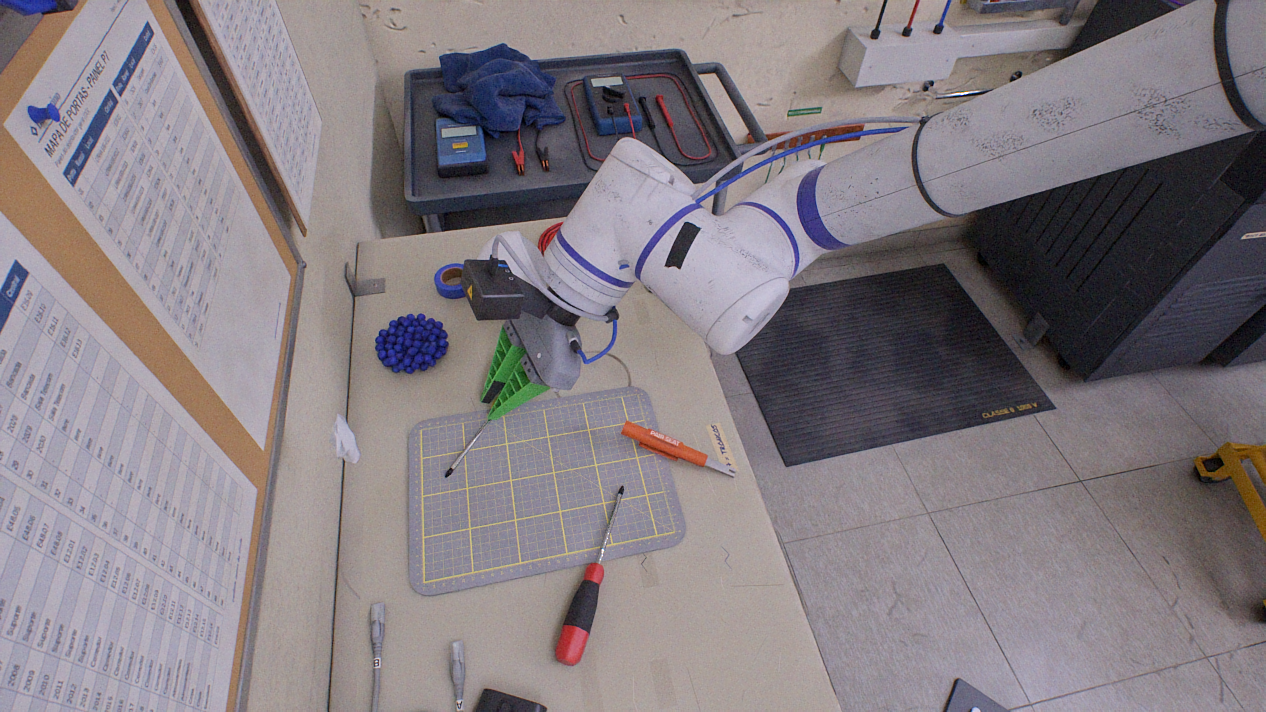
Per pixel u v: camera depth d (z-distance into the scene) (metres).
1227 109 0.380
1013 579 1.575
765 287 0.609
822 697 0.628
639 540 0.719
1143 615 1.530
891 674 1.434
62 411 0.316
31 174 0.320
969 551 1.617
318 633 0.621
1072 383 1.957
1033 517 1.679
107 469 0.342
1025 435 1.836
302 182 0.716
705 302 0.620
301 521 0.622
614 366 0.873
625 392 0.843
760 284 0.610
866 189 0.582
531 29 1.466
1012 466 1.772
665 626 0.666
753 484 0.770
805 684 0.635
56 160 0.339
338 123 1.015
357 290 0.945
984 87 1.864
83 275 0.346
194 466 0.426
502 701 0.598
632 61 1.437
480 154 1.164
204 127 0.518
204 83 0.531
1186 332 1.771
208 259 0.490
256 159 0.650
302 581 0.602
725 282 0.612
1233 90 0.370
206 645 0.408
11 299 0.295
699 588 0.691
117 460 0.351
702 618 0.672
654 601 0.681
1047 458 1.791
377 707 0.604
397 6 1.371
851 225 0.614
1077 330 1.868
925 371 1.964
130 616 0.342
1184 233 1.530
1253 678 1.450
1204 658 1.474
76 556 0.310
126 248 0.389
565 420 0.814
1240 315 1.759
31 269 0.310
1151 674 1.449
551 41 1.497
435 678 0.629
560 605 0.676
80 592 0.309
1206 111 0.387
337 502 0.734
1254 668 1.463
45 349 0.311
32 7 0.281
